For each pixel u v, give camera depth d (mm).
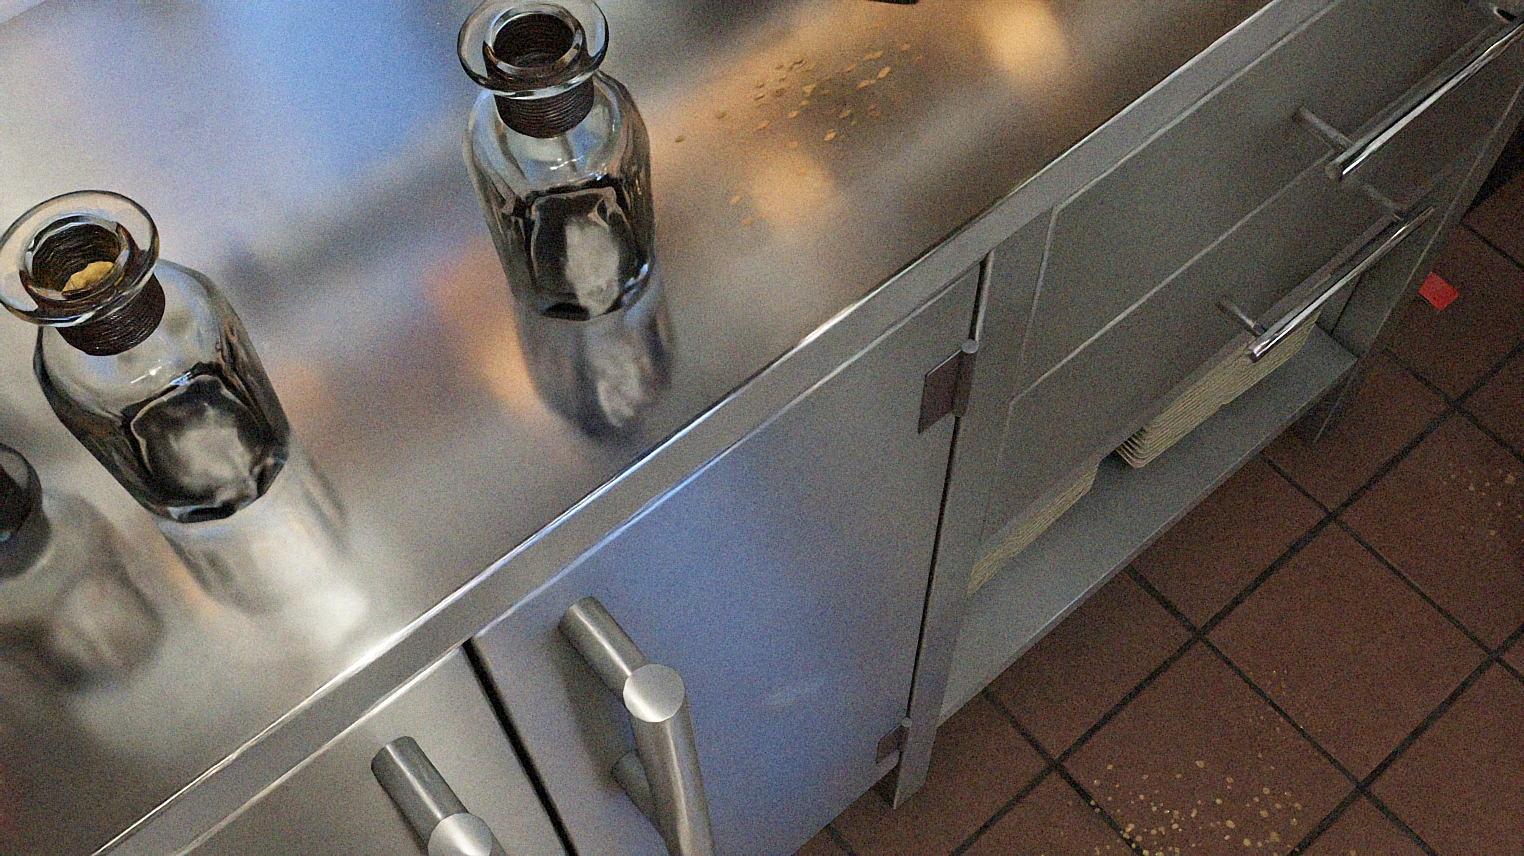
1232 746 1452
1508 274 1715
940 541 934
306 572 559
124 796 519
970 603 1346
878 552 869
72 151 661
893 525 854
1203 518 1572
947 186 642
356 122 666
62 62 688
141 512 573
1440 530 1560
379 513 570
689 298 616
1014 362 798
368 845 668
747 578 757
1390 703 1469
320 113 669
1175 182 781
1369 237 1155
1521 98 1160
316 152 658
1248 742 1453
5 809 517
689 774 676
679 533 664
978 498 921
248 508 573
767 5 696
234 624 549
